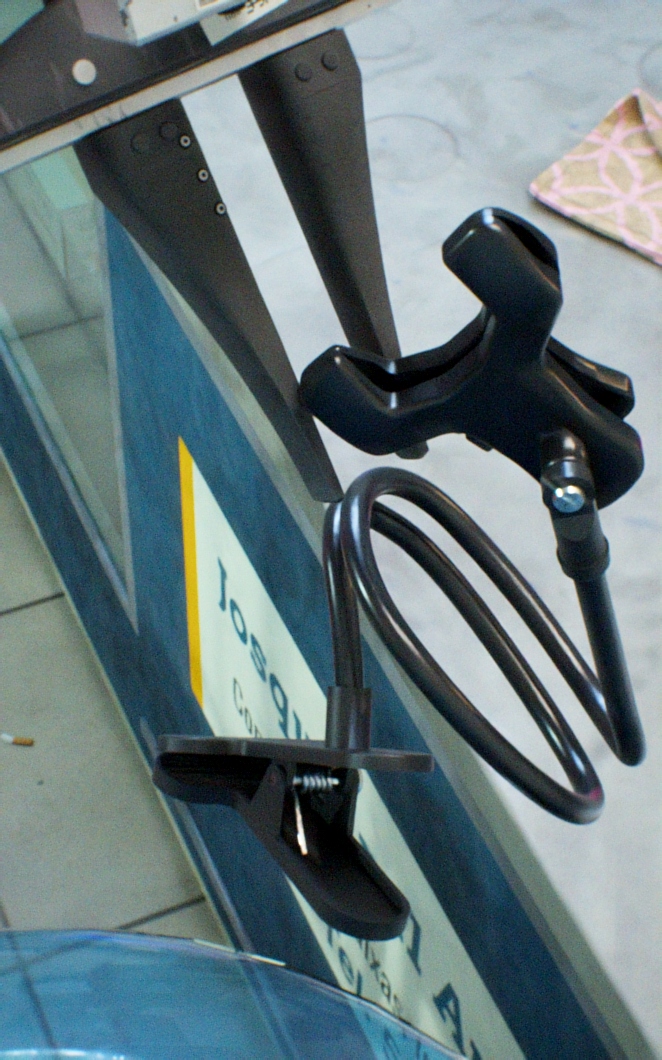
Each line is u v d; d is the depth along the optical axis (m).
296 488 1.092
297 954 1.588
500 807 0.929
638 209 1.220
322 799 0.592
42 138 0.458
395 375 0.482
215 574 1.467
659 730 0.954
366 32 1.365
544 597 1.011
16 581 2.278
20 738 2.115
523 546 1.035
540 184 1.230
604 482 0.482
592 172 1.245
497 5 1.392
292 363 1.130
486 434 0.479
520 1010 1.093
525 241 0.458
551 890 0.897
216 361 1.171
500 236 0.439
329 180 0.483
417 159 1.266
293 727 1.381
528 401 0.470
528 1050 1.100
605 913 0.883
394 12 1.383
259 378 0.484
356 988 1.432
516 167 1.262
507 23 1.376
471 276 0.446
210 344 1.172
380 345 0.494
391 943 1.305
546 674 0.976
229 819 1.684
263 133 0.493
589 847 0.907
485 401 0.470
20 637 2.220
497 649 0.588
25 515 2.350
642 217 1.215
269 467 1.229
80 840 2.035
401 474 0.567
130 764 2.103
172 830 2.046
